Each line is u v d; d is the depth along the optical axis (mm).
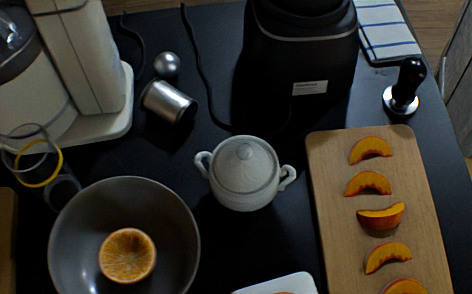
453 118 1315
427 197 607
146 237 567
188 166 665
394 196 611
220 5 827
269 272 584
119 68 663
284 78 648
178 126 664
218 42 780
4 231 596
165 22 810
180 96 664
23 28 566
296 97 685
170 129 697
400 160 638
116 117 684
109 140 691
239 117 703
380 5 798
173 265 579
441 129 682
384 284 551
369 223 583
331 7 580
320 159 643
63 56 566
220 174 561
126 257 575
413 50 743
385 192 611
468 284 558
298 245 601
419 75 618
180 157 672
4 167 673
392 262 565
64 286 525
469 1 1369
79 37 539
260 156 564
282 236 608
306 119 698
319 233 593
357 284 553
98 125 679
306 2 562
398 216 576
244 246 603
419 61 623
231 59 760
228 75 744
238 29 794
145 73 752
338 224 595
